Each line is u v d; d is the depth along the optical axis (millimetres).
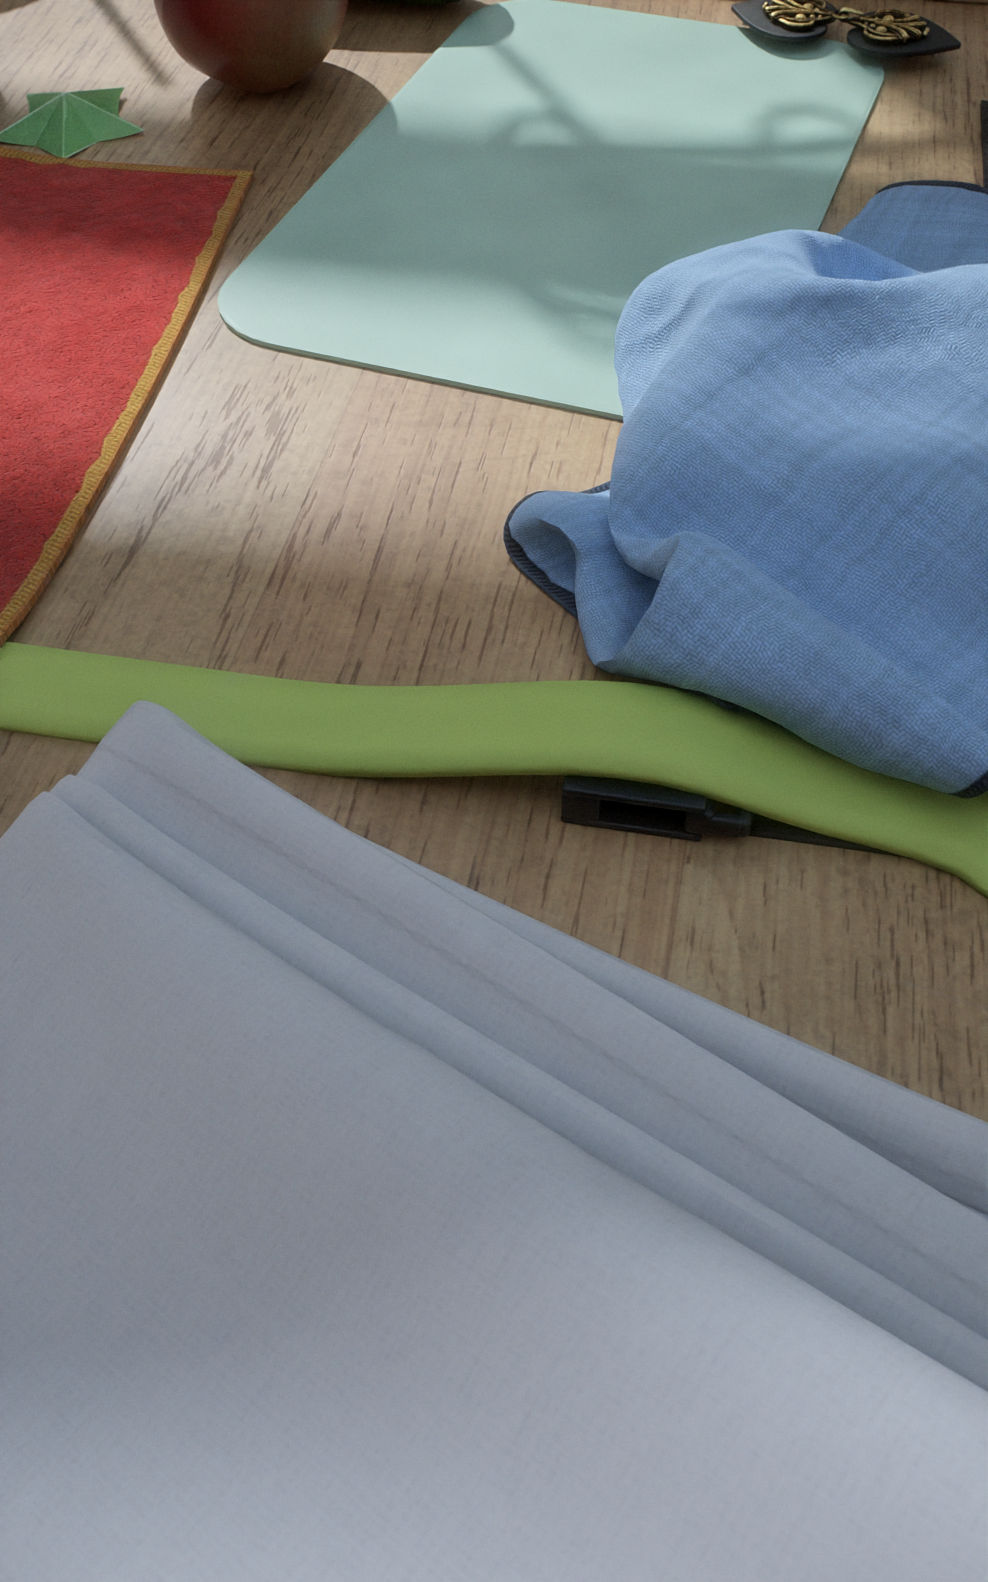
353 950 233
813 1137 198
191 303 440
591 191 487
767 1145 199
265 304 441
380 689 331
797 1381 162
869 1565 151
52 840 247
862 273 401
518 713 316
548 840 308
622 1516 163
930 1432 155
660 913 295
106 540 372
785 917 295
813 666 300
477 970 223
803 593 343
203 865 242
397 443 399
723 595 307
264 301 443
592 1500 165
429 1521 171
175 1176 205
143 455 395
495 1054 212
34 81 546
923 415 357
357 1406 180
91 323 433
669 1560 159
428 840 308
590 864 304
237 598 358
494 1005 221
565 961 234
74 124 510
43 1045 225
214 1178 202
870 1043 276
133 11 587
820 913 295
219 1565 174
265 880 243
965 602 337
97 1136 213
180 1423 186
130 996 221
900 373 363
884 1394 159
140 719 265
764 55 555
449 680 339
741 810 303
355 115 527
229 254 464
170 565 366
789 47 560
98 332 430
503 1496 169
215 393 414
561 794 316
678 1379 165
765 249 382
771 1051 217
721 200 482
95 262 456
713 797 301
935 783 299
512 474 390
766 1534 156
